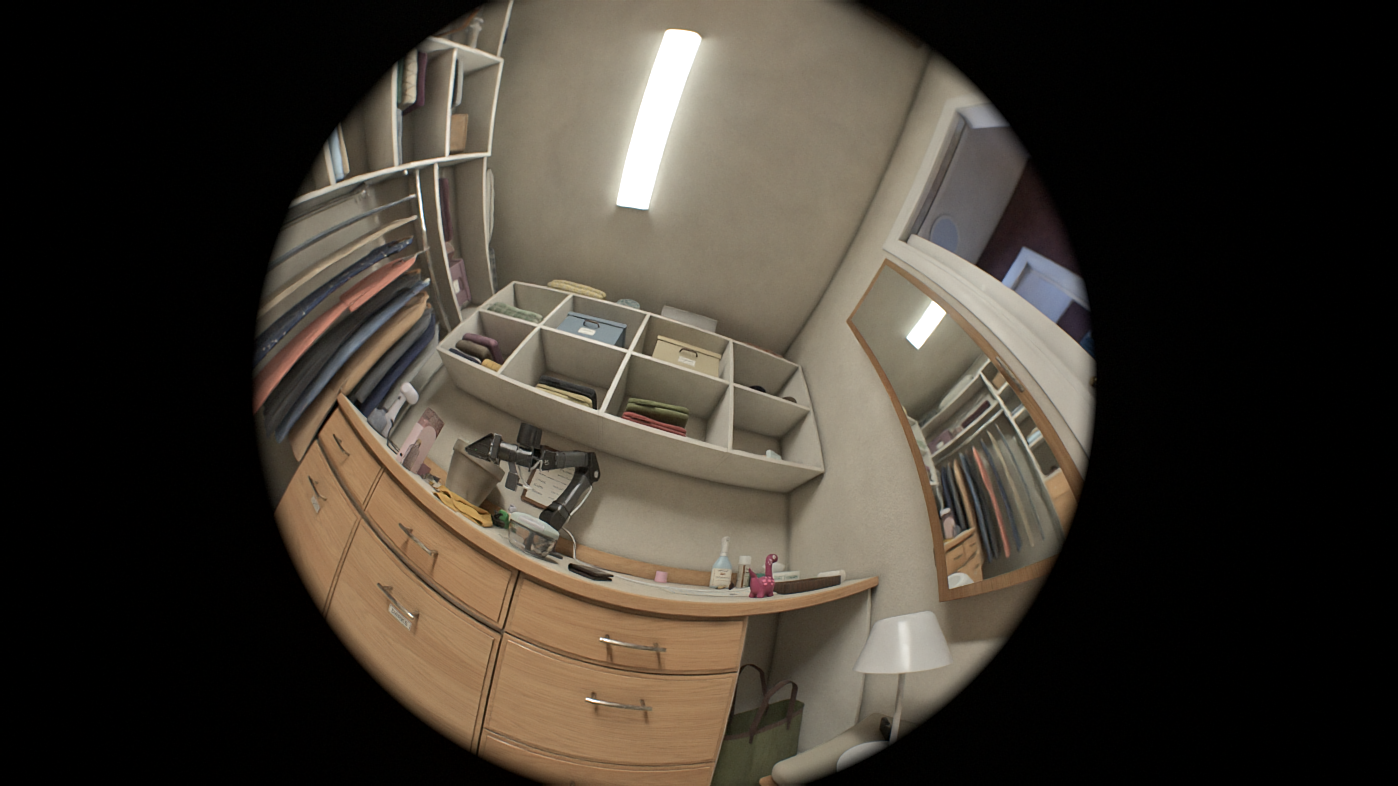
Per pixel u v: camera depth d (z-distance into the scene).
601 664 0.201
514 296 1.332
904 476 0.480
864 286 0.894
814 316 1.380
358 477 0.185
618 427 0.869
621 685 0.171
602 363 1.161
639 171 0.926
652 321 1.365
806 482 1.018
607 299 1.644
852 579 0.469
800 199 0.927
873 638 0.134
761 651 0.510
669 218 1.174
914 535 0.340
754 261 1.277
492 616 0.196
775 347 1.693
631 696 0.154
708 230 1.194
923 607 0.167
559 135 0.765
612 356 1.116
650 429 0.854
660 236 1.265
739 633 0.291
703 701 0.157
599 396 1.261
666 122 0.704
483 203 0.838
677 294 1.539
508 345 1.187
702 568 0.796
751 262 1.286
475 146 0.538
